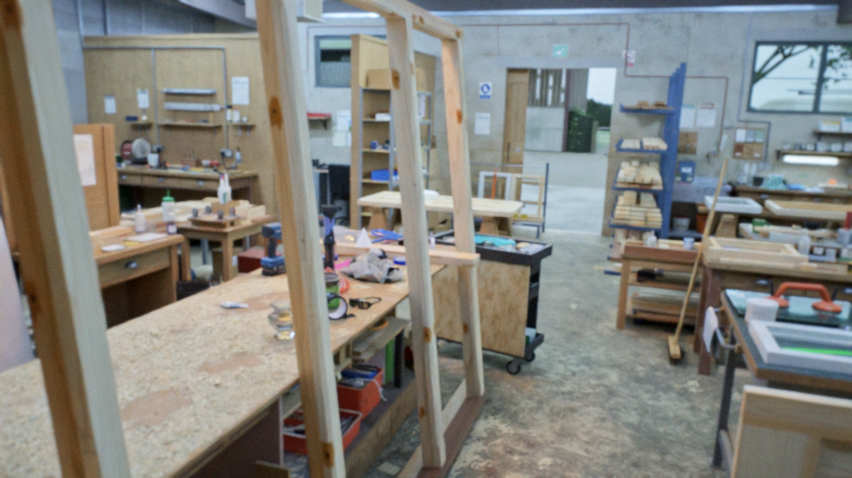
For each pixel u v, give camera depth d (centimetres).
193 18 959.1
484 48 880.6
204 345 204.7
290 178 172.1
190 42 723.9
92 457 104.9
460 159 330.9
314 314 176.4
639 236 767.9
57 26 739.0
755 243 425.6
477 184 920.3
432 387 274.7
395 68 254.2
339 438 187.3
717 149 810.7
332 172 868.6
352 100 674.1
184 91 727.0
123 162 716.8
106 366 106.4
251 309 242.9
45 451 140.7
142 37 742.1
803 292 385.0
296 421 271.0
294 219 174.1
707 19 786.9
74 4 758.1
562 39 845.6
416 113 257.6
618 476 292.5
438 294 415.6
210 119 722.0
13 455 138.1
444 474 284.9
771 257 390.8
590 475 292.6
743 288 395.2
